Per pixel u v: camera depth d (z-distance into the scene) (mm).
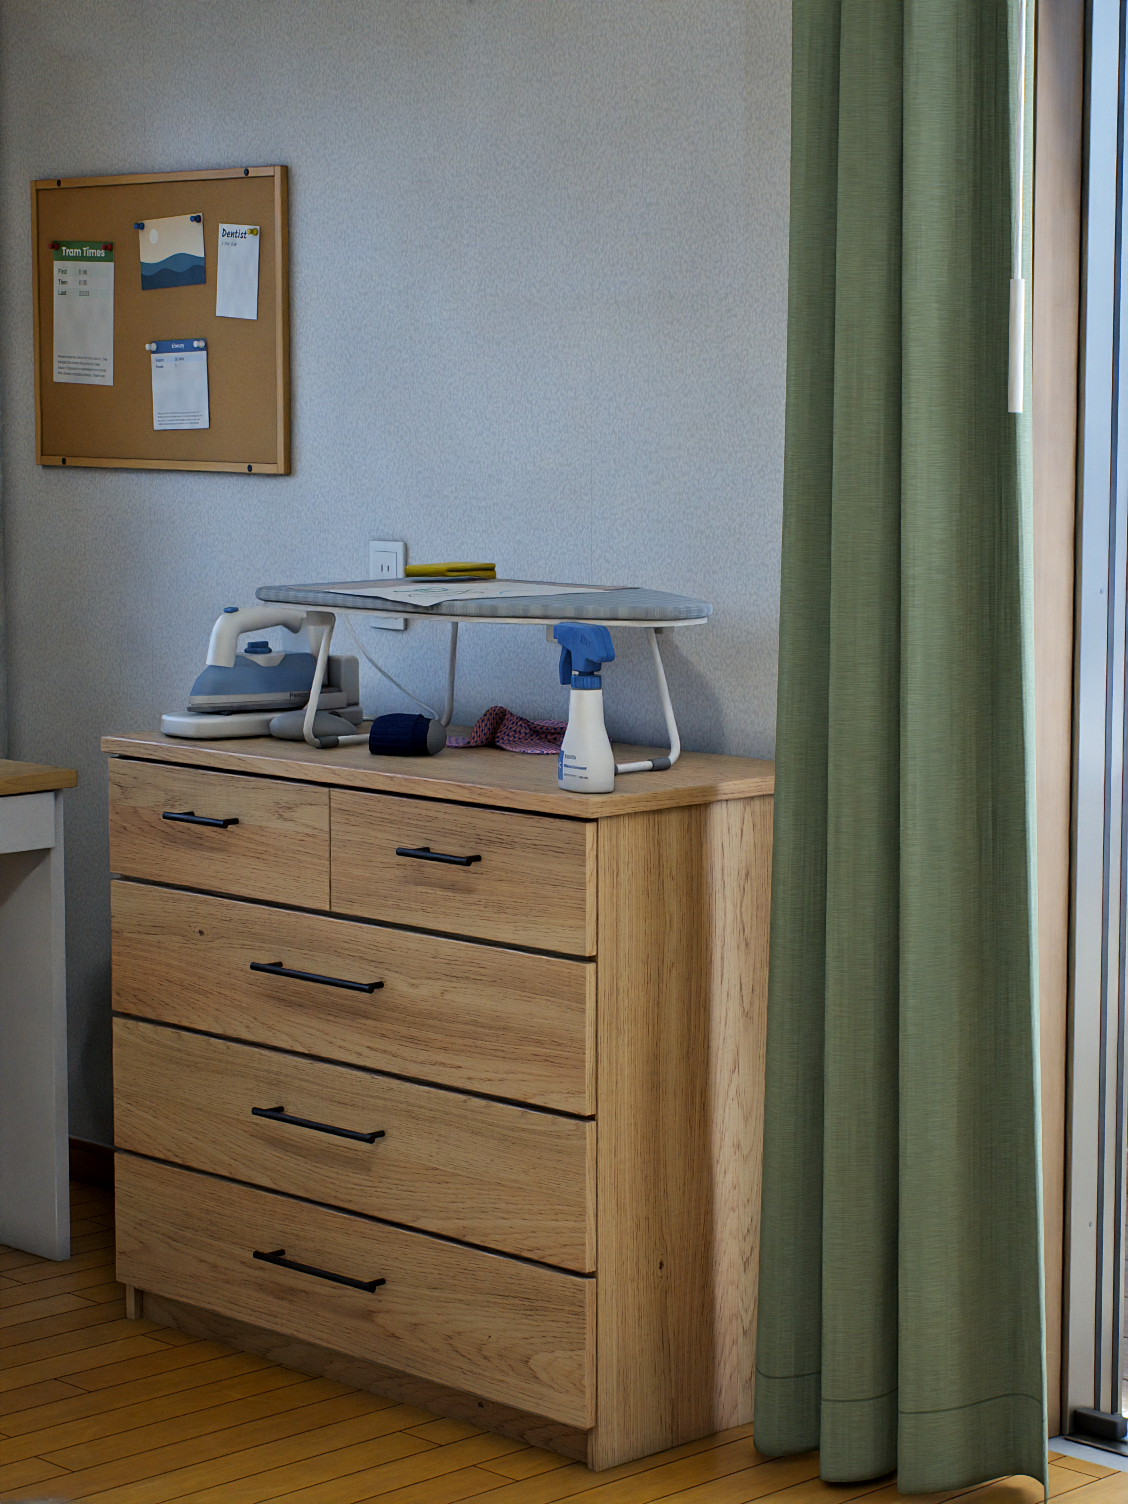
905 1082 3709
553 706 4413
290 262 4716
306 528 4737
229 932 4244
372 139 4574
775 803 3807
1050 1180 3954
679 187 4180
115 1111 4444
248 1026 4232
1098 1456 3933
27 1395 4159
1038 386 3816
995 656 3722
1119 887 3987
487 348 4447
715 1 4113
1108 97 3847
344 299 4641
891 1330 3815
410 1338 4058
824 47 3686
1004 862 3753
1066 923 3936
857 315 3656
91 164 5020
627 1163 3863
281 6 4686
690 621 3914
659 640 4267
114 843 4399
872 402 3666
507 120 4386
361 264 4611
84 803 5160
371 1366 4164
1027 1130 3779
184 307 4874
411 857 3937
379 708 4658
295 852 4139
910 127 3587
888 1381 3817
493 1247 3940
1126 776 3977
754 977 3992
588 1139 3818
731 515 4162
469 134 4439
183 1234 4361
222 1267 4308
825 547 3765
